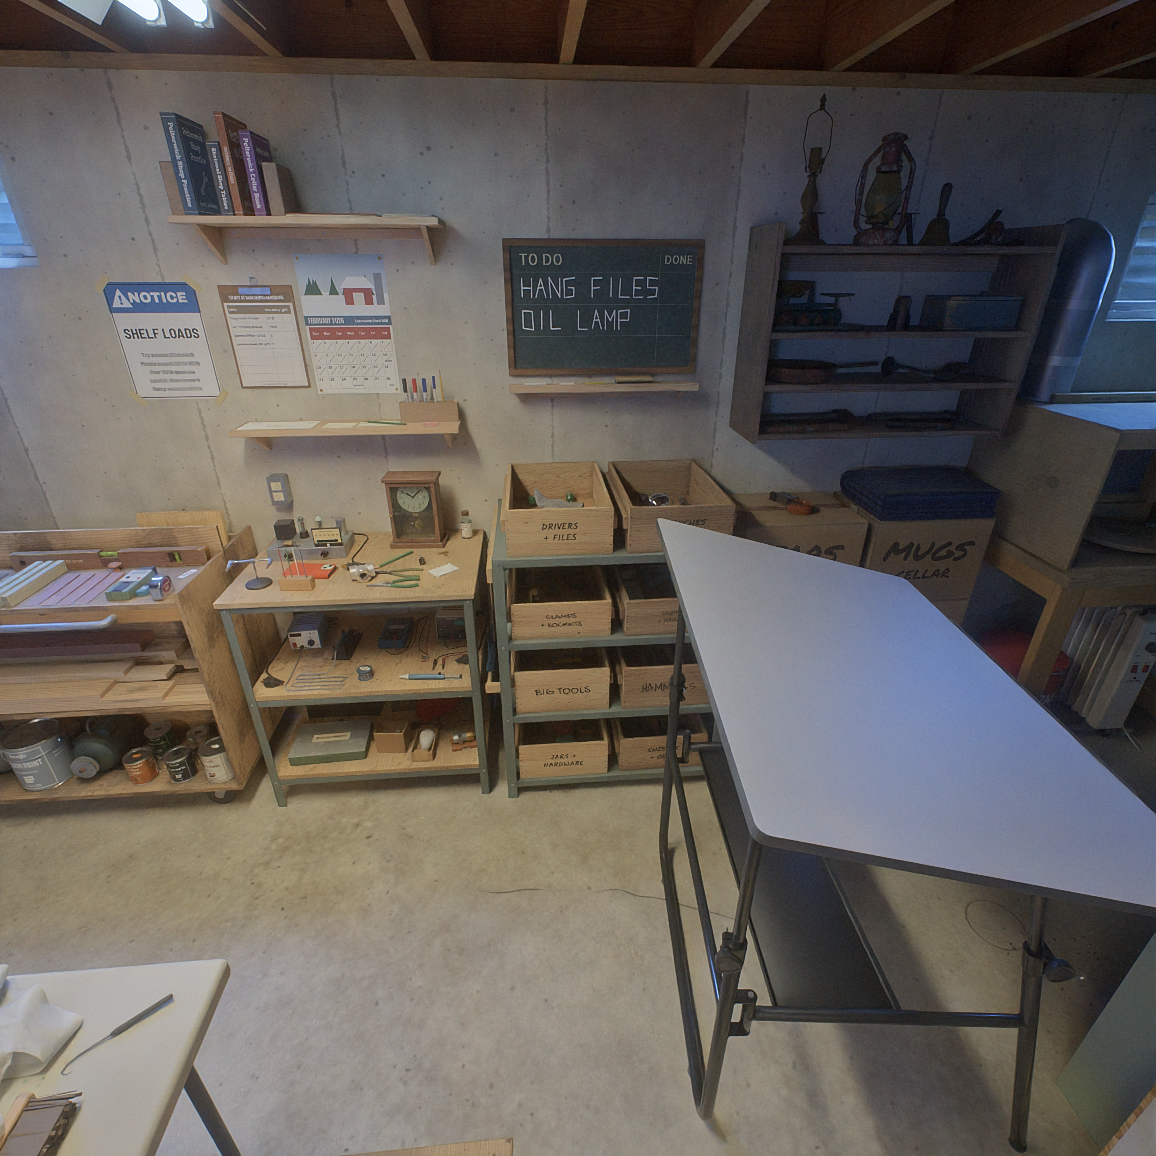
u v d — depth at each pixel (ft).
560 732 7.687
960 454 7.974
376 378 6.951
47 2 4.572
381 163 6.063
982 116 6.313
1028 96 6.269
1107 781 3.504
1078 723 8.762
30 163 5.832
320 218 5.699
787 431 6.807
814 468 7.890
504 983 5.567
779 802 2.639
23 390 6.704
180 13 5.700
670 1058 5.038
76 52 5.517
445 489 7.603
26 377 6.649
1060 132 6.436
